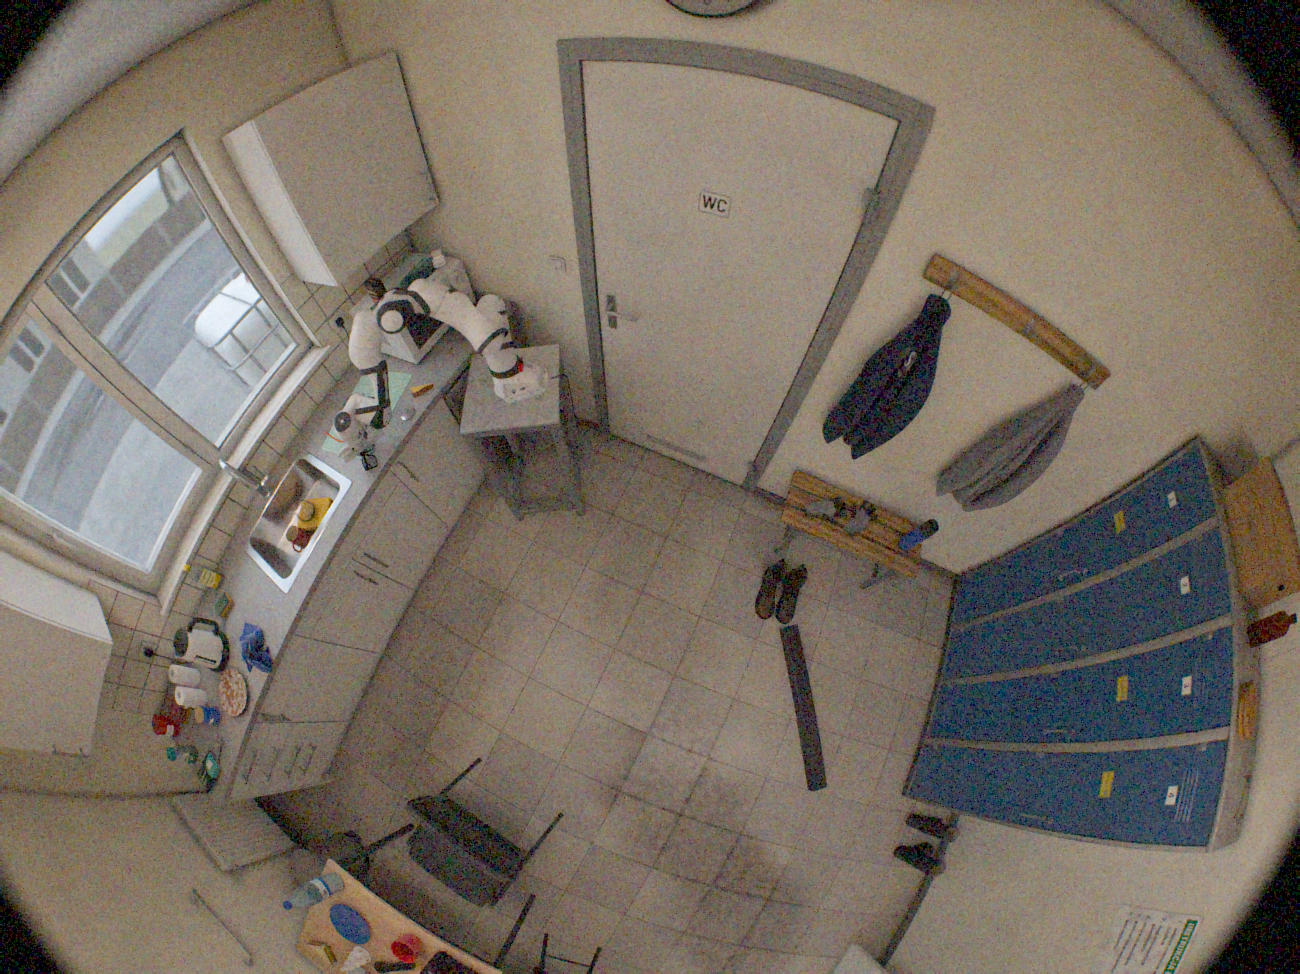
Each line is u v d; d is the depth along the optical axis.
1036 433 0.998
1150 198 0.284
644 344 1.762
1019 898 0.703
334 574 1.407
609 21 0.631
